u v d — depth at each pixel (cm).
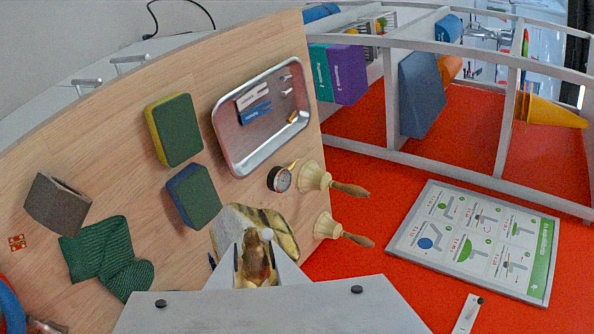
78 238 38.3
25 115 61.4
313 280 86.4
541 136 120.5
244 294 15.6
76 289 39.6
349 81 115.5
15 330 26.9
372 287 15.9
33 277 33.5
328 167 125.7
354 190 72.0
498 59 73.7
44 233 34.3
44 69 90.6
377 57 155.2
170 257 53.4
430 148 125.4
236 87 55.1
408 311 13.6
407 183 111.1
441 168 106.7
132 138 42.5
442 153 121.6
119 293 44.0
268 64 59.4
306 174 76.5
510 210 91.2
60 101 58.8
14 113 71.2
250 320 13.5
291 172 74.5
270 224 28.4
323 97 126.2
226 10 149.2
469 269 78.5
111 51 111.1
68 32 93.2
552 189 94.6
